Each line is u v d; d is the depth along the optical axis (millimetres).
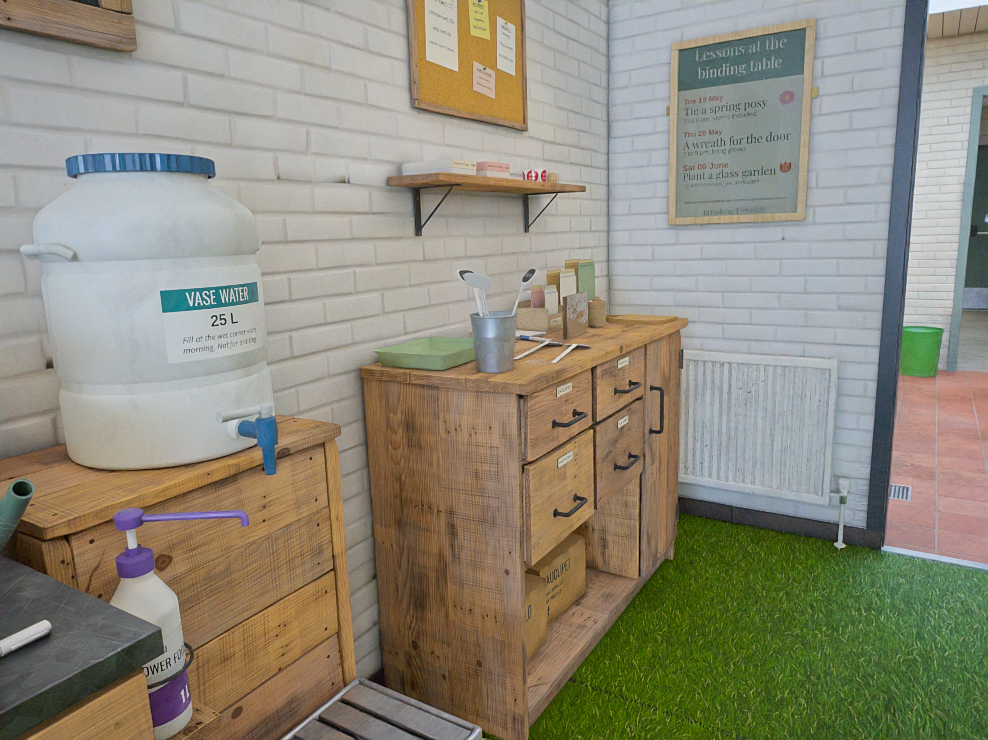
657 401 2231
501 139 2197
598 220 2875
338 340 1653
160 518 828
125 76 1178
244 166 1394
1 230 1039
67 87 1105
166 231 925
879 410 2531
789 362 2585
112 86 1161
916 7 2260
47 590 723
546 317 2168
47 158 1085
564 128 2564
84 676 588
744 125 2600
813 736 1667
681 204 2777
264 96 1423
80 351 941
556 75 2472
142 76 1203
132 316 927
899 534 2716
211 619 1007
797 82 2481
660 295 2902
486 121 2085
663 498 2367
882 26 2327
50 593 717
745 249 2689
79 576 841
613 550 2277
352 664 1270
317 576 1182
